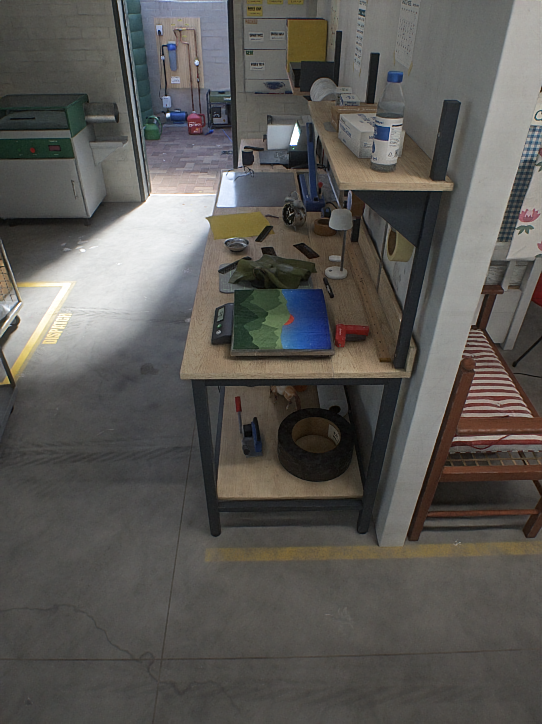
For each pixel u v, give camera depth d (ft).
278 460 6.847
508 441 6.013
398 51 5.414
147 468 7.574
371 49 6.764
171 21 22.735
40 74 14.083
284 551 6.500
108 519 6.850
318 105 6.021
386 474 6.164
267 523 6.834
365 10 7.084
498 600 5.986
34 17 13.217
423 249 4.149
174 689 5.196
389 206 3.954
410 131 5.046
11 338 10.235
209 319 5.619
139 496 7.163
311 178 8.531
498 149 3.451
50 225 14.892
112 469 7.549
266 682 5.263
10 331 10.436
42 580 6.131
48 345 10.053
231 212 8.163
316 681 5.275
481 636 5.649
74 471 7.507
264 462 6.816
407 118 5.142
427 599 5.999
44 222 15.074
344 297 6.033
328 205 8.459
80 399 8.784
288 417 7.005
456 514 6.333
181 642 5.579
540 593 6.053
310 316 5.417
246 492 6.416
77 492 7.201
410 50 4.976
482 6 3.333
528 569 6.307
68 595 5.987
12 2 12.983
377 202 3.931
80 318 10.852
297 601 5.973
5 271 11.541
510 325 9.757
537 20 2.971
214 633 5.664
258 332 5.165
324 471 6.441
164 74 23.888
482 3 3.331
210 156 20.730
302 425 7.041
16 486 7.267
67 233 14.429
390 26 5.746
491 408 6.442
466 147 3.662
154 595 6.009
